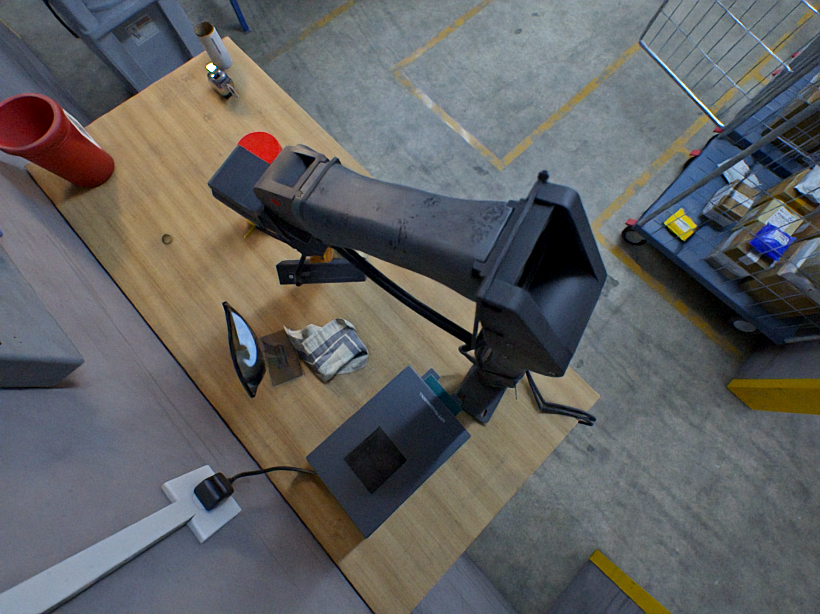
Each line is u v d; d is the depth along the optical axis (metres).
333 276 0.439
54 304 0.457
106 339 0.491
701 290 1.619
